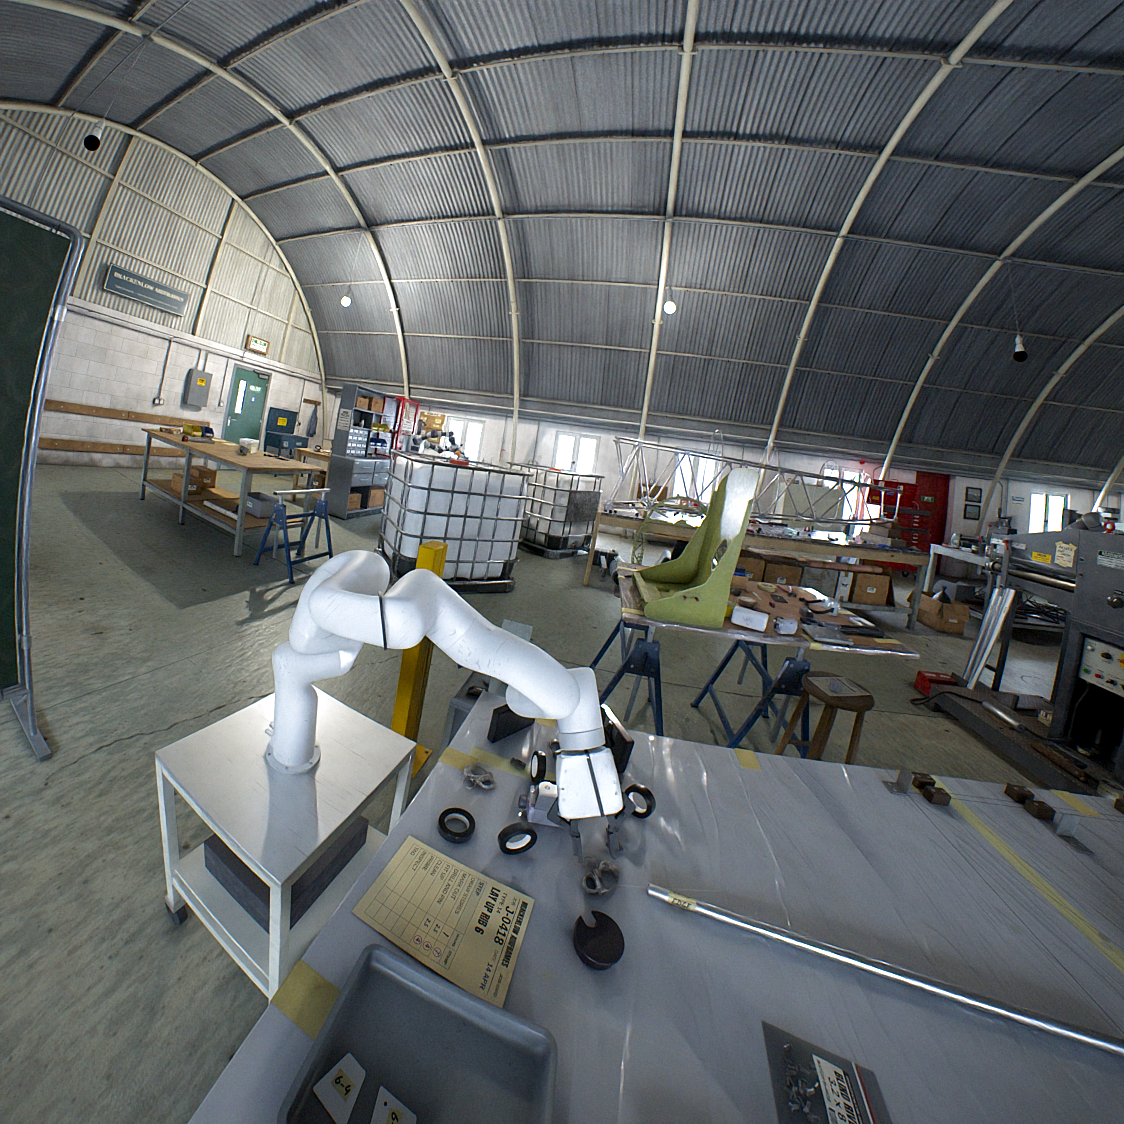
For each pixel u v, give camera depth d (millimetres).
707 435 6397
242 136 4831
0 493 815
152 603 1967
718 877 345
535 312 6743
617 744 620
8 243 767
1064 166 1780
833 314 4520
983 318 3360
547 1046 170
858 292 4146
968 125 2017
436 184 5416
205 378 6276
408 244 6647
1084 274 2306
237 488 5786
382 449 6821
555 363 7108
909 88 2051
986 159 2163
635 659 1461
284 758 635
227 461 3227
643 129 3713
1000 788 360
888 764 1061
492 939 282
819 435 5426
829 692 978
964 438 4189
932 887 249
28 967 315
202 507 3505
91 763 828
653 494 6913
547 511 5148
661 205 4583
